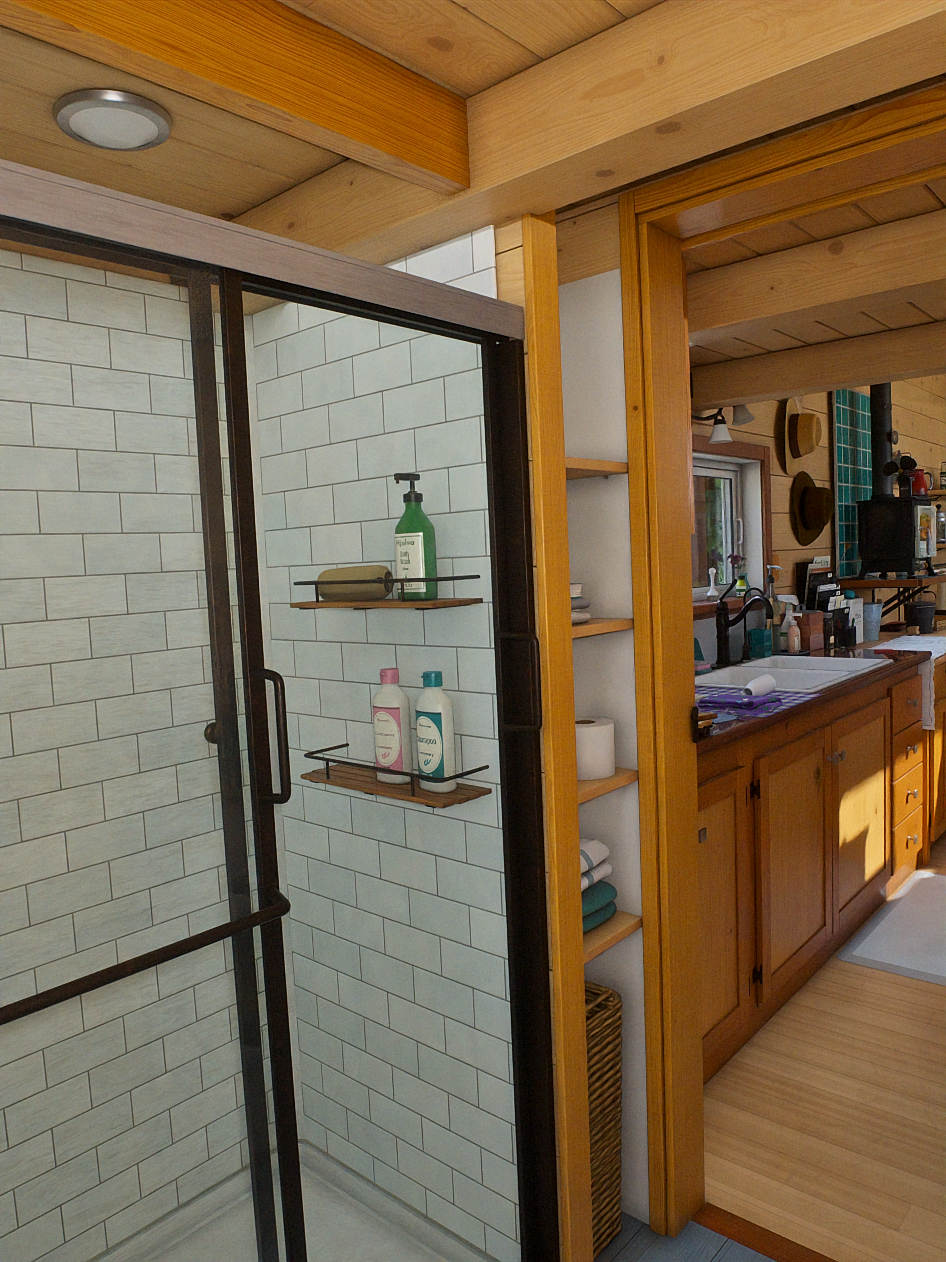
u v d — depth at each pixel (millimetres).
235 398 1000
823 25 928
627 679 1689
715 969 2228
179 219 931
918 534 4263
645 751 1663
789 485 4025
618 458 1661
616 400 1653
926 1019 2482
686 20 1030
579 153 1152
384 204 1386
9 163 800
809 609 4033
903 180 1462
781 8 956
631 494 1636
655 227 1602
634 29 1075
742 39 988
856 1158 1925
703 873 2168
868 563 4418
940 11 857
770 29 966
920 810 3591
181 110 1254
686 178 1508
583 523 1725
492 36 1112
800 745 2604
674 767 1678
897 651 3601
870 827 3130
